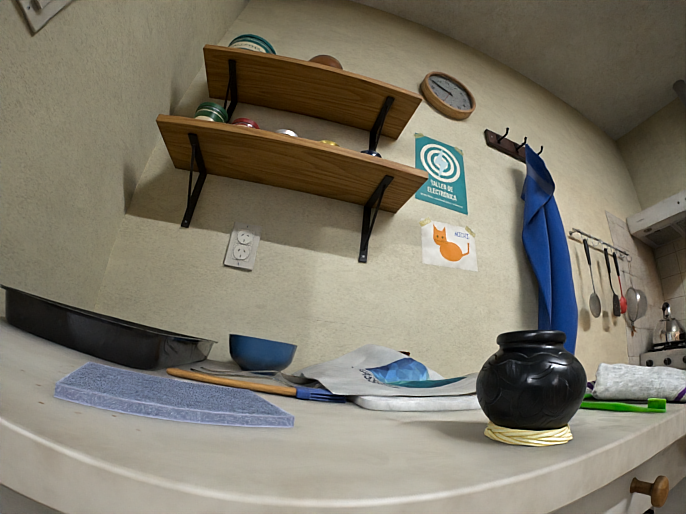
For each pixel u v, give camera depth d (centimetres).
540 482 9.7
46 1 20.4
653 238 119.8
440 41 130.6
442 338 75.6
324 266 74.3
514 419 15.4
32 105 27.2
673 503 17.4
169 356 30.8
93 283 55.6
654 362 87.6
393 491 9.2
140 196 68.2
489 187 98.9
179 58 69.3
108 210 57.5
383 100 78.7
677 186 114.8
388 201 78.0
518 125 120.7
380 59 109.6
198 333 62.0
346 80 73.5
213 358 61.1
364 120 87.7
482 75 128.6
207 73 73.1
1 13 15.7
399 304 75.8
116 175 57.6
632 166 152.1
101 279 59.0
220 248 69.4
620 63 109.7
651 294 115.9
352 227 79.7
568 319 73.5
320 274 73.4
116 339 24.9
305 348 66.8
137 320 59.2
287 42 100.5
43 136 31.7
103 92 43.4
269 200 76.5
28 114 27.0
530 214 88.1
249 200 75.2
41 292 37.9
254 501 7.6
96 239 54.6
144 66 54.1
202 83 84.5
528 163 96.4
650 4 70.1
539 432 14.3
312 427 18.4
